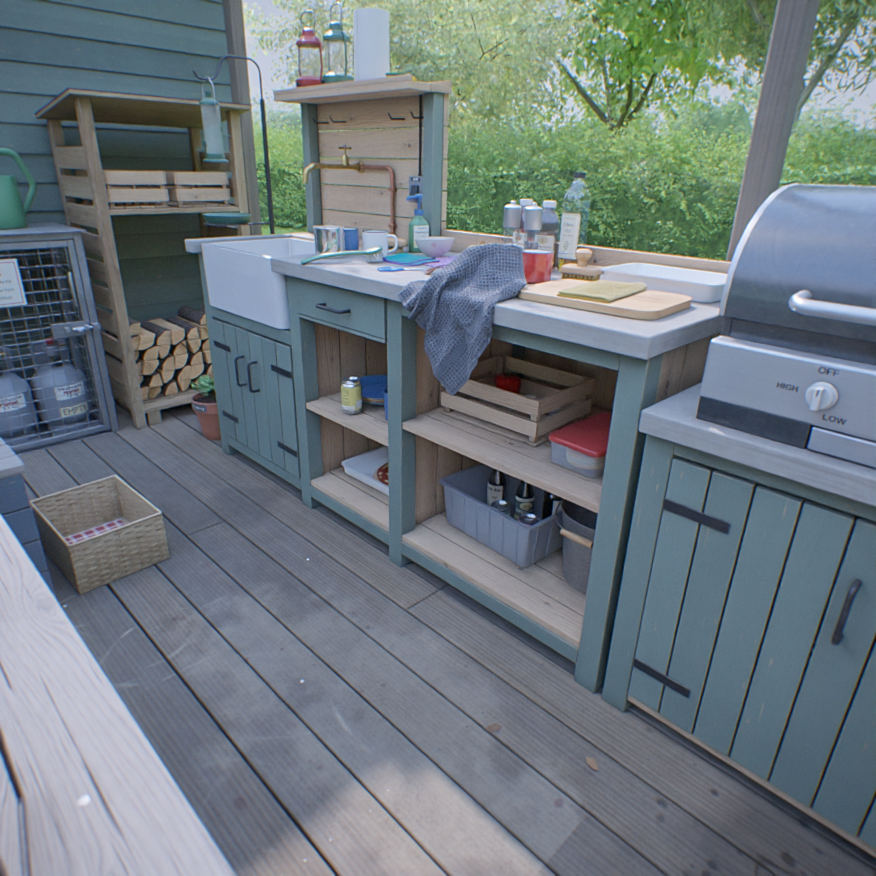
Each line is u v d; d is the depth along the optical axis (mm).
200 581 1894
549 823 1216
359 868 1130
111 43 2840
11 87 2634
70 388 2821
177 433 2922
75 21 2722
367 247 2007
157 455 2698
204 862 418
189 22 3031
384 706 1471
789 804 1265
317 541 2110
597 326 1201
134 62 2922
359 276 1681
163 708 1451
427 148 2104
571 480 1473
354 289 1709
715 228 9481
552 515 1773
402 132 2236
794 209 1045
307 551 2054
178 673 1562
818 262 980
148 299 3283
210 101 2421
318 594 1853
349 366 2256
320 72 2358
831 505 1021
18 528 1634
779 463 1024
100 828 438
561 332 1262
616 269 1647
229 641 1661
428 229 2160
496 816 1229
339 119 2456
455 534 1947
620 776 1314
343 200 2571
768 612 1142
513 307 1342
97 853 422
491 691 1521
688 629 1272
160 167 3137
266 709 1455
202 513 2260
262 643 1655
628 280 1555
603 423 1609
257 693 1498
